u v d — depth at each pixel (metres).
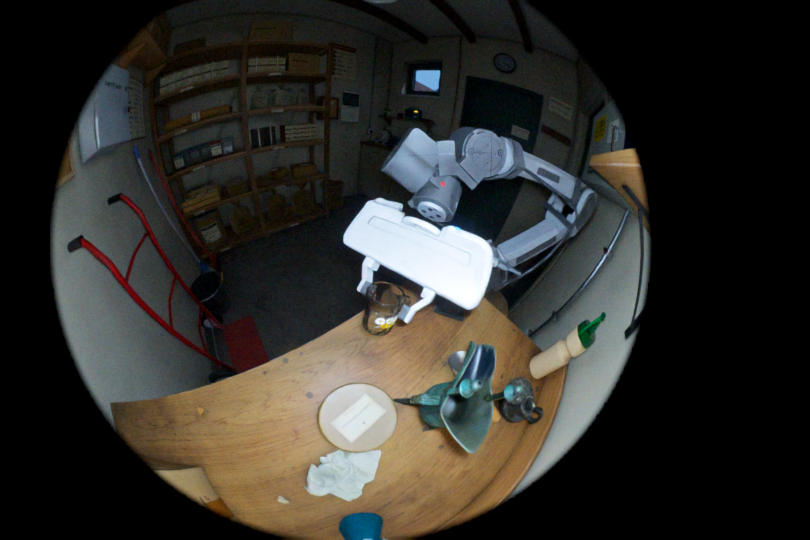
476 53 0.813
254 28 0.543
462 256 0.168
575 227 0.135
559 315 0.280
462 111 1.398
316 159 2.150
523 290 1.002
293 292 1.362
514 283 1.398
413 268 0.190
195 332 0.810
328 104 1.395
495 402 0.170
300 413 0.190
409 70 1.697
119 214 0.321
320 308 1.270
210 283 1.141
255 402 0.189
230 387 0.198
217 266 1.417
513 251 0.230
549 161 0.834
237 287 1.330
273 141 1.379
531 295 0.638
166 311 0.581
